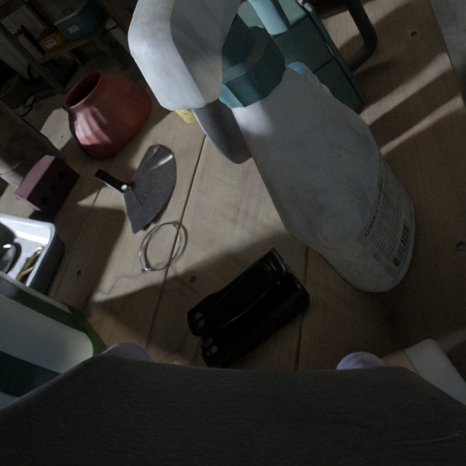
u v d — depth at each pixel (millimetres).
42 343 232
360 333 212
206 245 337
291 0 349
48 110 2927
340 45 469
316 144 173
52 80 2934
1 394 198
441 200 259
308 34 331
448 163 280
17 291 271
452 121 307
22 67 3588
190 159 447
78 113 527
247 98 161
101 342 281
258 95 160
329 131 182
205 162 430
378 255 202
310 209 174
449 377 136
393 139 327
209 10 144
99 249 395
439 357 147
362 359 92
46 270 379
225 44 154
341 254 192
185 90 132
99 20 2753
